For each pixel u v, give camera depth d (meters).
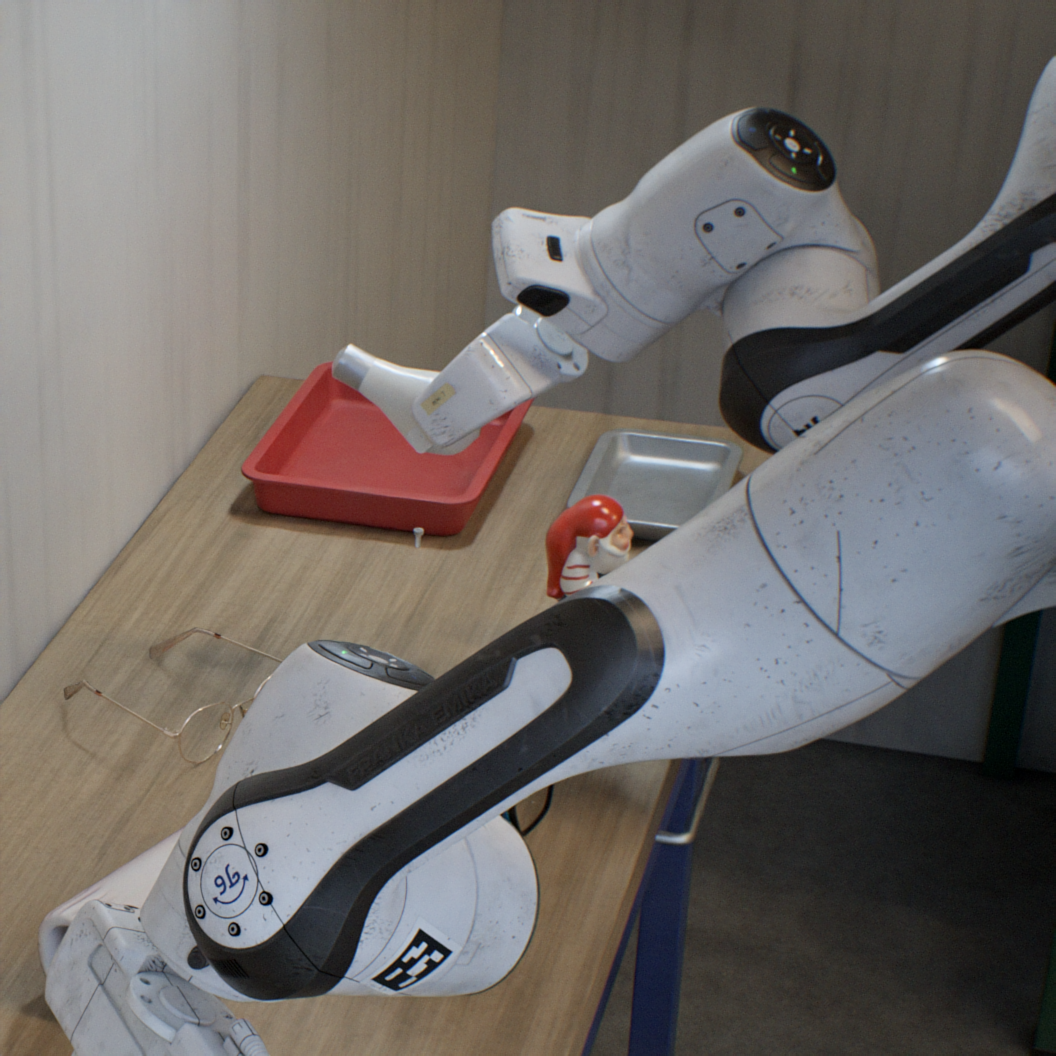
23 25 1.867
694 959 3.209
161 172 2.193
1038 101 1.620
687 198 1.682
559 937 1.734
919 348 1.646
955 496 1.056
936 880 3.343
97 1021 1.414
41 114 1.924
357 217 2.813
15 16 1.851
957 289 1.618
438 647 2.070
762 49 3.238
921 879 3.346
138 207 2.153
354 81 2.718
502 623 2.101
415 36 2.928
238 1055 1.326
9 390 1.946
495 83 3.351
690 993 3.151
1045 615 3.455
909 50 3.182
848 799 3.508
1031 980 3.161
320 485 2.232
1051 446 1.055
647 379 3.483
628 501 2.273
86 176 2.030
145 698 2.012
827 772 3.566
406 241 3.035
